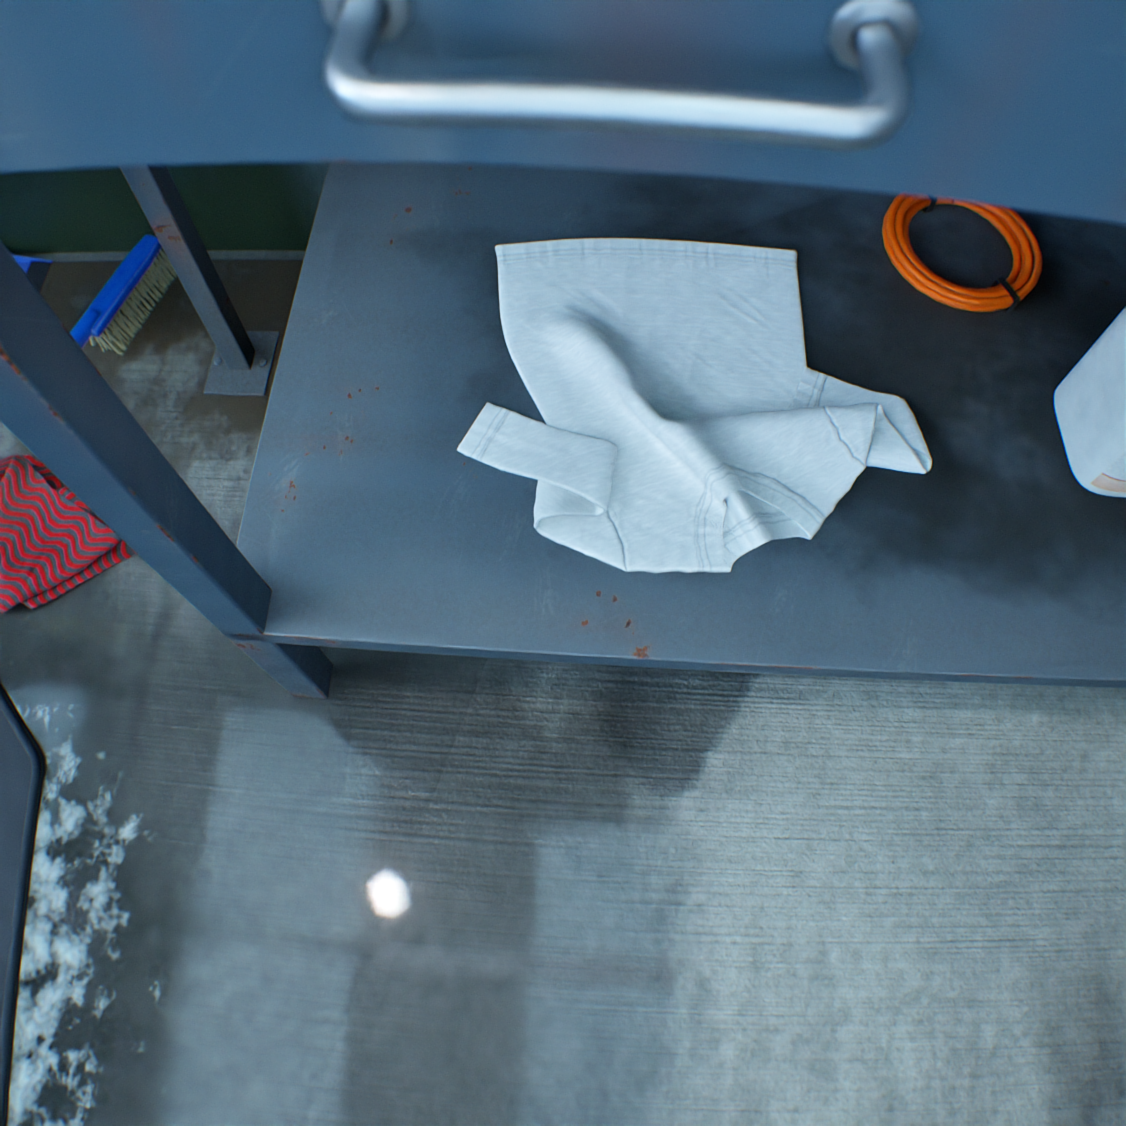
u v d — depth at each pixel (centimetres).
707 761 90.0
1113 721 91.1
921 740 90.7
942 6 18.2
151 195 79.6
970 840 86.6
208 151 23.9
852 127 17.4
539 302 83.5
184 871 85.4
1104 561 74.1
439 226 87.9
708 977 82.0
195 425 105.0
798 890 85.0
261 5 19.4
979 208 88.2
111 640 94.6
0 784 87.7
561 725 91.4
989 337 83.0
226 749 90.2
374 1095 77.7
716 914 84.3
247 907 84.2
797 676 93.4
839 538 74.9
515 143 23.3
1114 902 83.8
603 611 72.4
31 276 113.9
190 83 21.6
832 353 82.0
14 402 39.0
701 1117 77.0
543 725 91.4
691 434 73.2
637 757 90.2
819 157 22.9
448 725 91.4
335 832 87.2
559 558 74.1
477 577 73.5
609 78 21.1
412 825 87.5
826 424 76.3
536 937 83.5
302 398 80.1
